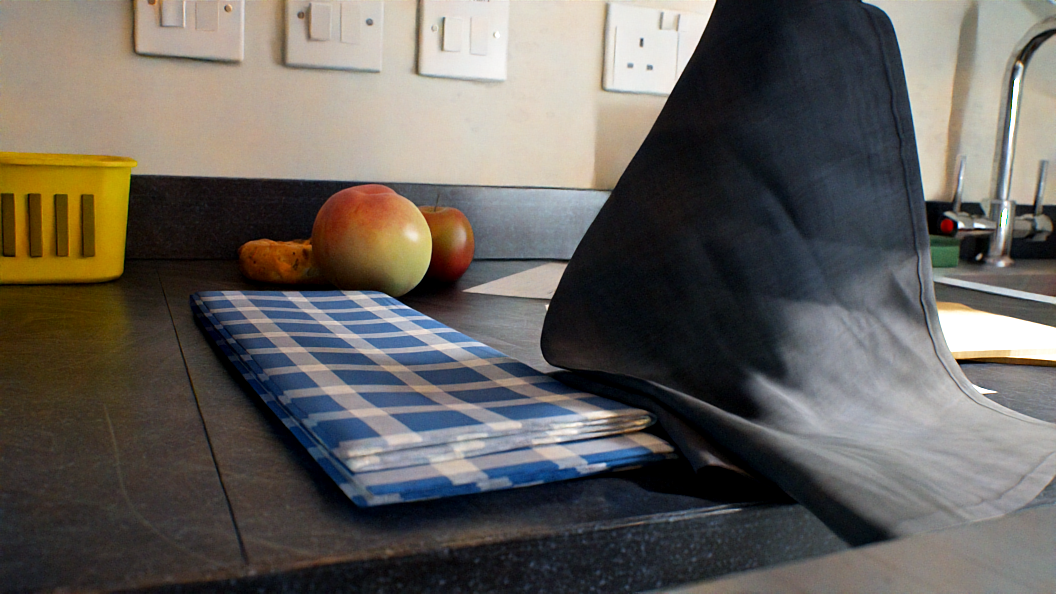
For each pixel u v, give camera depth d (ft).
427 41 2.809
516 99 2.979
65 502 0.881
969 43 3.688
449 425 1.026
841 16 1.177
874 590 0.585
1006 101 3.466
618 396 1.177
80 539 0.803
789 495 0.974
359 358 1.373
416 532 0.856
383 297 1.901
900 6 3.524
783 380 1.243
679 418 1.072
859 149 1.222
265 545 0.812
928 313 1.371
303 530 0.847
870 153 1.230
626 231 1.229
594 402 1.153
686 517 0.931
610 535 0.898
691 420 1.065
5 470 0.954
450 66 2.849
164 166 2.602
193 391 1.294
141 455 1.020
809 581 0.594
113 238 2.128
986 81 3.755
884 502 0.937
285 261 2.228
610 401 1.161
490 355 1.433
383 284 2.060
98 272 2.121
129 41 2.517
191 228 2.594
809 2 1.166
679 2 3.153
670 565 0.932
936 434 1.241
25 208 2.027
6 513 0.848
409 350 1.460
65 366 1.382
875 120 1.218
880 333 1.333
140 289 2.087
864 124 1.215
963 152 3.765
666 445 1.065
